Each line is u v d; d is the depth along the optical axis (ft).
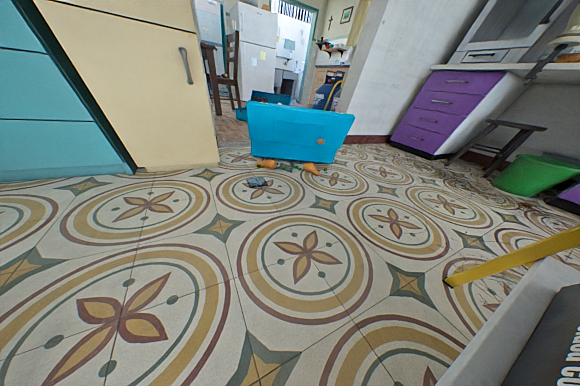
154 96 1.790
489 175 4.086
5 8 1.170
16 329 0.941
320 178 3.003
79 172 2.140
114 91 1.645
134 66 1.582
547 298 0.784
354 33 9.371
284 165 3.284
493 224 2.446
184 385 0.848
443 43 4.067
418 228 2.150
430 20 3.537
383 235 1.960
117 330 0.992
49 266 1.235
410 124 4.883
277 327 1.098
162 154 2.234
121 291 1.159
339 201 2.450
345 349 1.046
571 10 2.868
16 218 1.540
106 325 1.002
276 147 3.180
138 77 1.643
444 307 1.343
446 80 3.912
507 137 4.489
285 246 1.651
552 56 2.766
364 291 1.371
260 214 1.999
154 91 1.762
